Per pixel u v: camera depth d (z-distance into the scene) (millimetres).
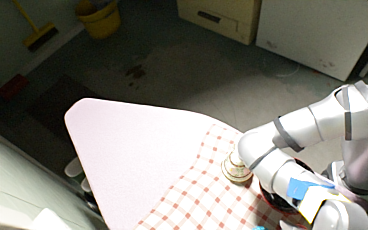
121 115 738
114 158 668
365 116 406
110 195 617
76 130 723
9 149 965
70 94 1945
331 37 1594
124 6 2489
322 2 1472
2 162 660
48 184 937
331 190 373
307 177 396
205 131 687
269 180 422
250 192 592
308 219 366
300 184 391
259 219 560
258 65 1954
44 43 2039
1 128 1834
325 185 376
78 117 746
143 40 2209
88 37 2289
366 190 654
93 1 2187
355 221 322
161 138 687
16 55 1982
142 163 654
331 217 332
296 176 403
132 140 691
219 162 637
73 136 714
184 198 597
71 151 1694
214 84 1892
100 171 652
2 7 1771
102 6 2122
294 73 1884
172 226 567
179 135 687
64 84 2005
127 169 648
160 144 678
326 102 448
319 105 451
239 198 587
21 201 476
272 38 1879
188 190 606
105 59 2123
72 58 2163
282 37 1820
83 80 2020
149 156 662
